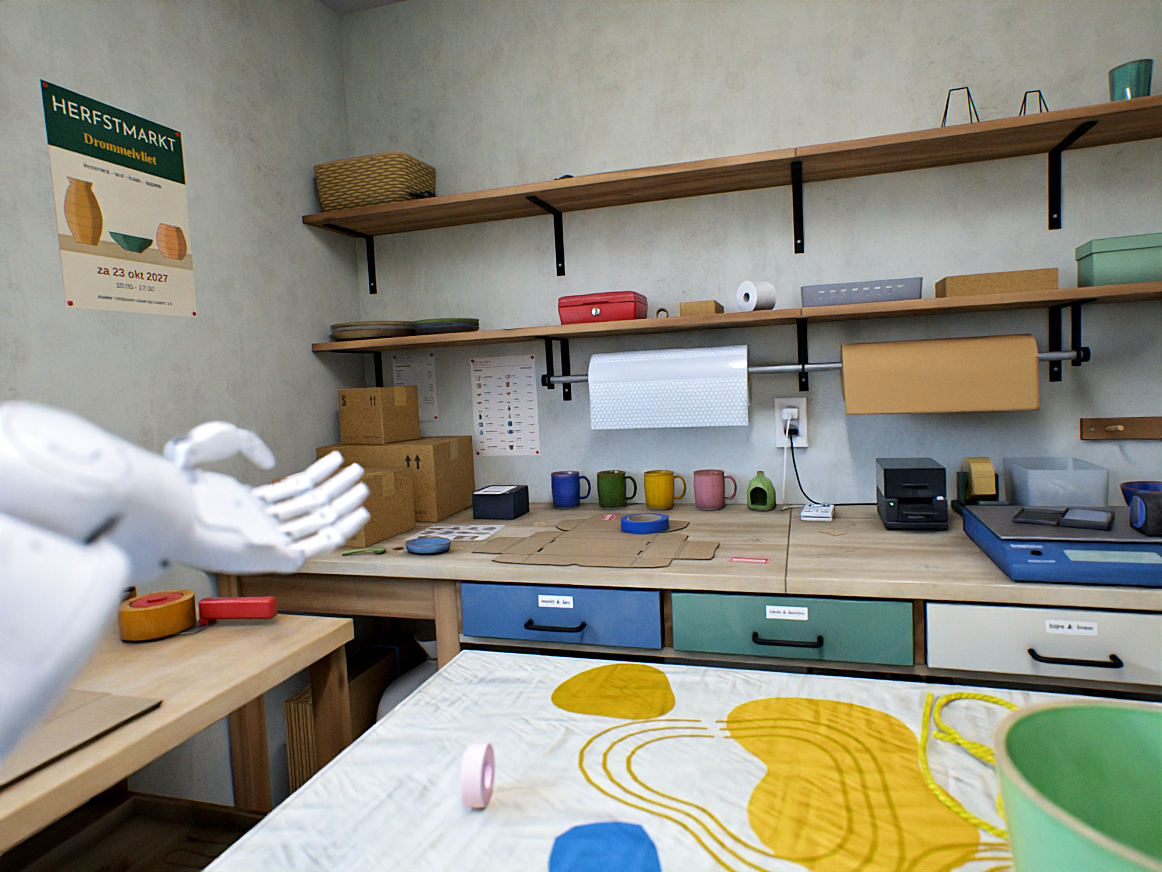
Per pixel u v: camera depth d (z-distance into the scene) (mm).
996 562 1208
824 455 1828
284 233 1894
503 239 2049
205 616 1167
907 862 703
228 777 1665
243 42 1776
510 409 2082
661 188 1776
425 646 1769
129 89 1472
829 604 1200
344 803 852
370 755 959
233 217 1726
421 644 1769
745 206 1839
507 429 2090
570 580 1336
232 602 1160
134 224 1470
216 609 1164
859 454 1802
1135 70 1440
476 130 2048
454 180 2081
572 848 749
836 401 1809
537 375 2050
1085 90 1597
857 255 1767
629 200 1884
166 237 1542
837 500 1827
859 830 754
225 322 1692
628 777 875
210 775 1617
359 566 1476
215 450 507
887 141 1501
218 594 1650
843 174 1722
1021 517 1308
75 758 768
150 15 1527
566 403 2030
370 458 1892
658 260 1919
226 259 1701
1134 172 1581
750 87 1812
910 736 935
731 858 721
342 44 2157
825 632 1206
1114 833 590
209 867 754
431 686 1168
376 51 2124
